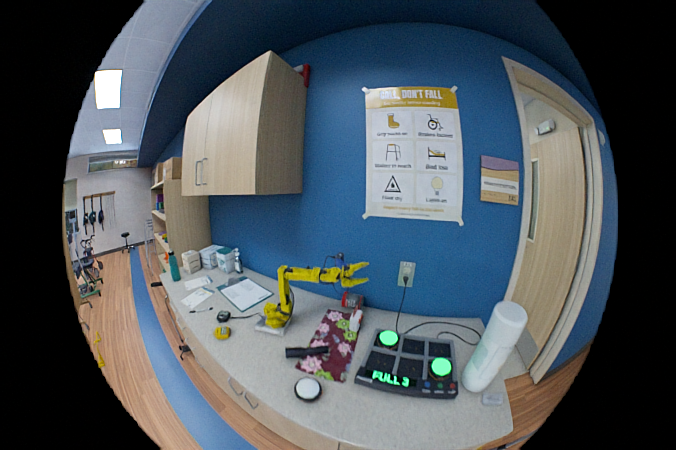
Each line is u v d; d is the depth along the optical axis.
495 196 0.527
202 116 0.737
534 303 0.813
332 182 0.809
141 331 0.730
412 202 0.682
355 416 0.279
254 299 0.792
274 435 0.513
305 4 0.453
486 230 0.565
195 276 0.879
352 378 0.415
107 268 1.057
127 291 1.079
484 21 0.281
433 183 0.639
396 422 0.243
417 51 0.559
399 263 0.733
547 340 0.418
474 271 0.599
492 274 0.561
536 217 1.015
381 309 0.789
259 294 0.845
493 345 0.248
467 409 0.201
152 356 0.583
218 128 0.658
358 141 0.738
